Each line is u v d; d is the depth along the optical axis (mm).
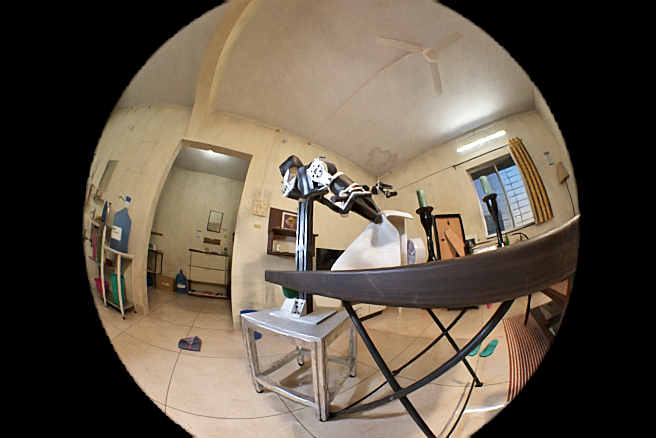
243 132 1682
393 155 2756
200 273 2198
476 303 69
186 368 321
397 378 541
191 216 2519
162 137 867
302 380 591
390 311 2092
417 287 113
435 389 333
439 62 750
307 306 645
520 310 494
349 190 339
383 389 469
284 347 1018
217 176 3059
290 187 507
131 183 582
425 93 1318
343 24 547
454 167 2003
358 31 631
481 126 1428
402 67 1027
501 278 57
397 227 315
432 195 2352
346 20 487
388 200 3150
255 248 1548
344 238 2385
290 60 1010
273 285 1569
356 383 561
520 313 456
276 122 1970
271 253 1546
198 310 1387
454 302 84
